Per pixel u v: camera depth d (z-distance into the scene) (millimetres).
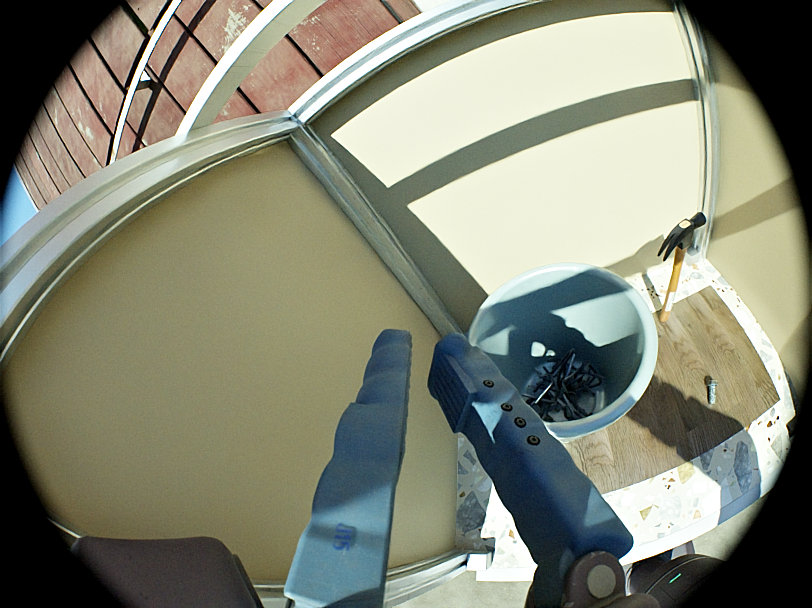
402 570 208
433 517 334
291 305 264
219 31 273
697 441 193
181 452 113
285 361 232
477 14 173
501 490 79
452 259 529
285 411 210
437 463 413
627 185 333
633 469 259
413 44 220
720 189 207
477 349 135
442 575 232
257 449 169
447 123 334
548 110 284
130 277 115
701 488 135
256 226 248
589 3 114
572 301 385
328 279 336
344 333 328
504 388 104
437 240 500
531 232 456
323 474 57
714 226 270
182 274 159
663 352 342
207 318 172
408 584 176
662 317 368
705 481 136
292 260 286
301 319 271
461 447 509
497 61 244
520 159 358
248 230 236
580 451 352
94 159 434
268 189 278
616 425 335
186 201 171
